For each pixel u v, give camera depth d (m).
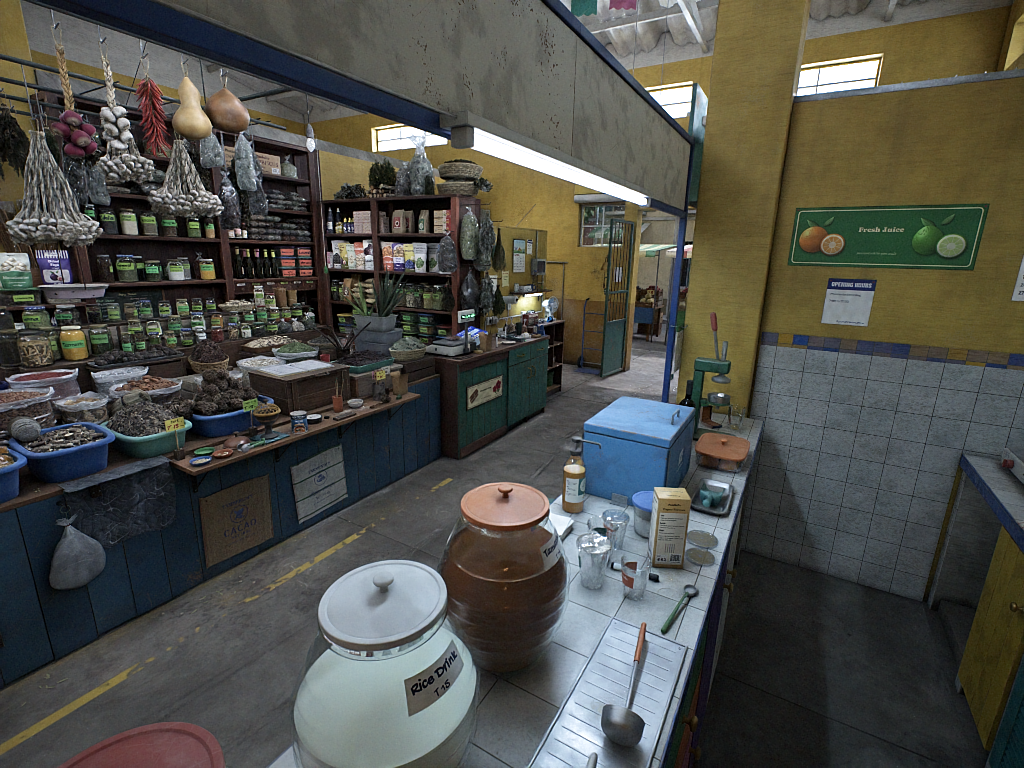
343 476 3.454
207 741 0.528
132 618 2.436
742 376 2.791
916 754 1.856
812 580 2.849
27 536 2.030
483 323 5.434
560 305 8.245
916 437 2.551
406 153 9.208
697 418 2.479
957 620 2.442
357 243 5.653
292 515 3.144
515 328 5.821
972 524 2.463
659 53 6.721
